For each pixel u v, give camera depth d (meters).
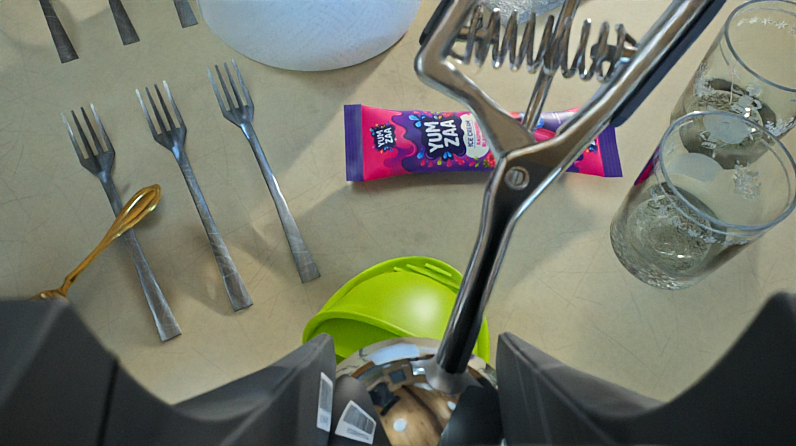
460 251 0.472
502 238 0.143
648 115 0.540
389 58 0.550
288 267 0.457
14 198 0.468
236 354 0.427
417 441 0.140
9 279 0.440
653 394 0.433
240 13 0.498
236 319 0.437
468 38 0.138
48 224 0.460
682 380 0.438
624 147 0.524
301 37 0.505
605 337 0.449
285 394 0.105
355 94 0.531
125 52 0.535
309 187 0.488
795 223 0.501
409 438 0.140
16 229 0.457
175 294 0.443
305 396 0.121
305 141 0.506
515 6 0.577
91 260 0.436
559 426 0.098
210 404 0.093
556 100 0.541
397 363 0.153
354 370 0.157
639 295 0.465
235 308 0.439
